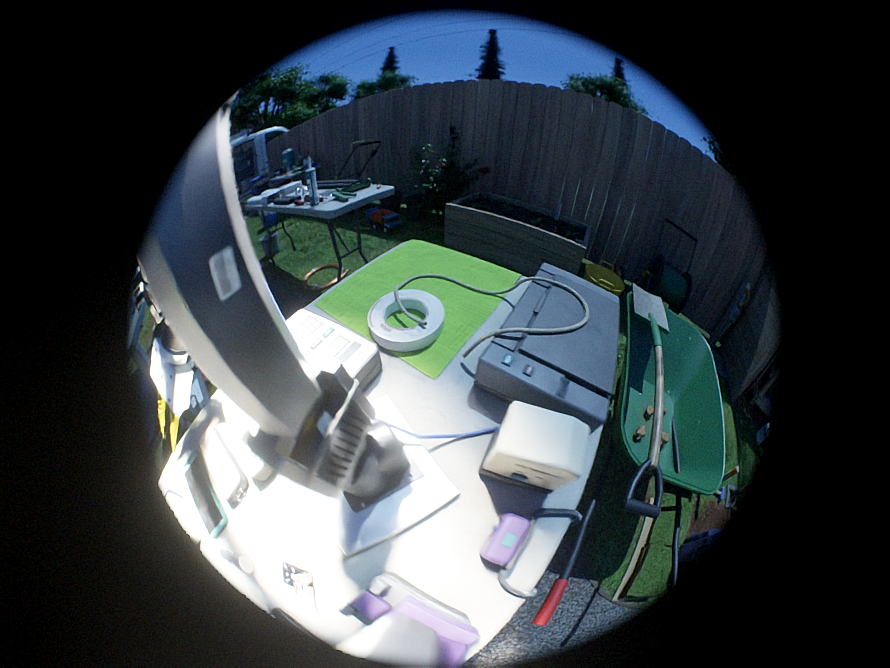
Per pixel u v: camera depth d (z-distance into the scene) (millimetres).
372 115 2126
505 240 1847
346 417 157
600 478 547
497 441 219
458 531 225
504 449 206
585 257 2207
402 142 2306
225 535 134
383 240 2263
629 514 730
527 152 1798
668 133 813
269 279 1815
